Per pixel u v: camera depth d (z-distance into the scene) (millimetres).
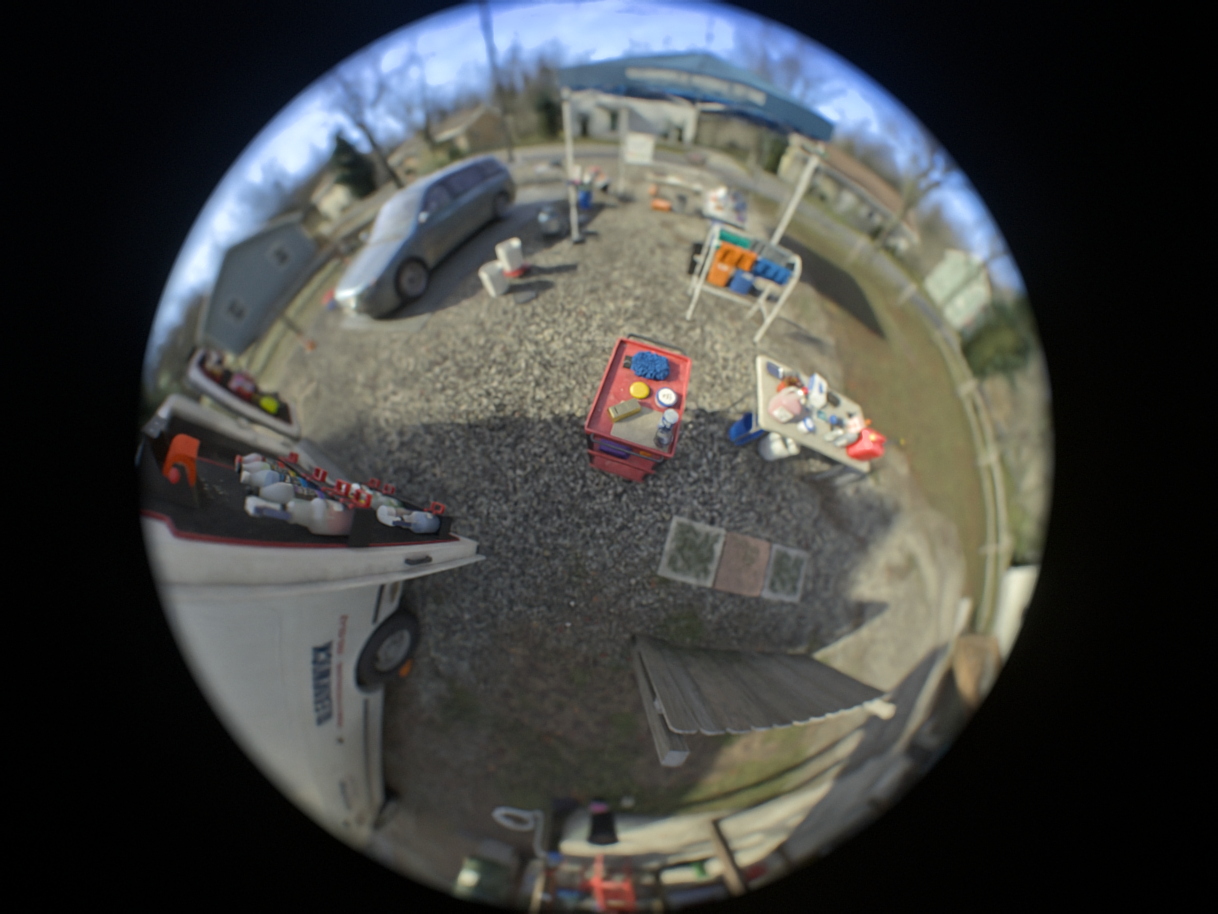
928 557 1394
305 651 429
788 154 6857
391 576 480
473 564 1723
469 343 2424
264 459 366
